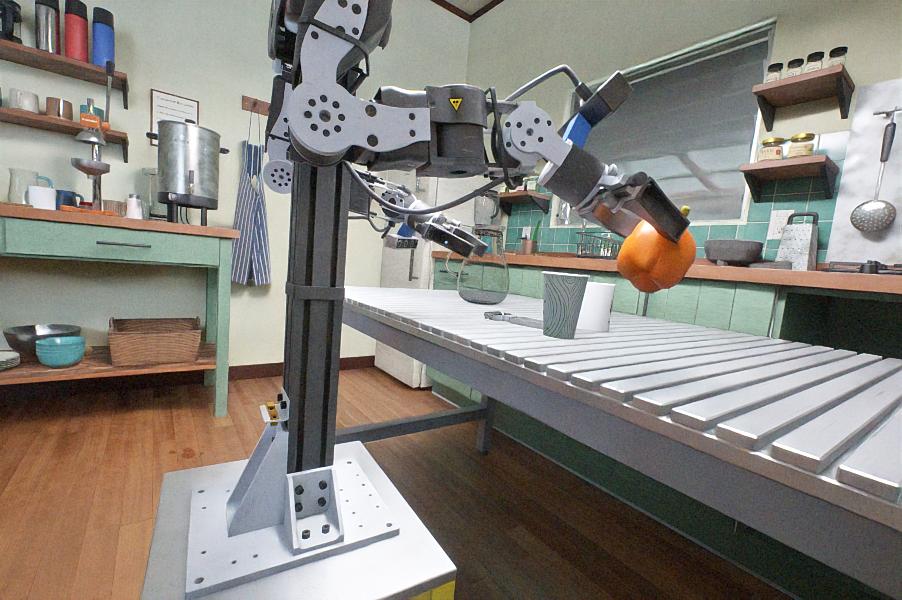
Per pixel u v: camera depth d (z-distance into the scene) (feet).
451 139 1.283
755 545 3.837
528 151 1.358
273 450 1.627
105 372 5.377
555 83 7.960
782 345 2.747
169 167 5.469
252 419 6.277
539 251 8.195
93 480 4.389
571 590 3.465
